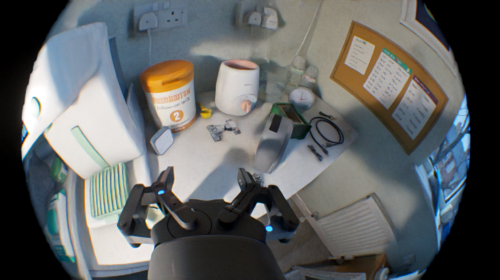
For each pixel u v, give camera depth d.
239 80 0.334
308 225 0.957
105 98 0.126
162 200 0.088
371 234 0.406
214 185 0.270
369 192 0.493
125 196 0.170
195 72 0.431
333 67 0.519
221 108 0.407
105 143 0.166
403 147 0.301
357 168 0.551
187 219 0.073
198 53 0.384
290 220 0.089
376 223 0.388
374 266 0.290
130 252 0.133
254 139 0.371
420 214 0.175
